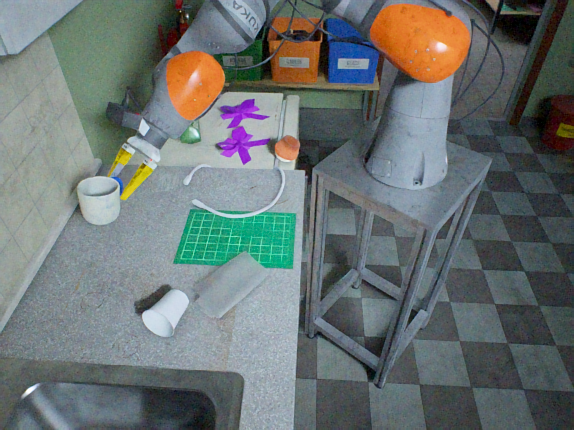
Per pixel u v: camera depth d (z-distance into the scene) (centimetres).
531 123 306.3
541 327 189.0
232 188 117.5
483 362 177.2
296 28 267.6
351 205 246.8
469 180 120.5
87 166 121.0
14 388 77.0
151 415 84.1
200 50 103.6
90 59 121.9
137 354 82.1
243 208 111.7
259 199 114.3
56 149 105.6
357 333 187.3
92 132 124.8
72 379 78.3
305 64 247.7
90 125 123.5
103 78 130.1
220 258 99.1
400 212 111.8
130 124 90.9
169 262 98.7
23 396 76.2
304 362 177.6
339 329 188.7
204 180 120.1
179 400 79.5
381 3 93.6
